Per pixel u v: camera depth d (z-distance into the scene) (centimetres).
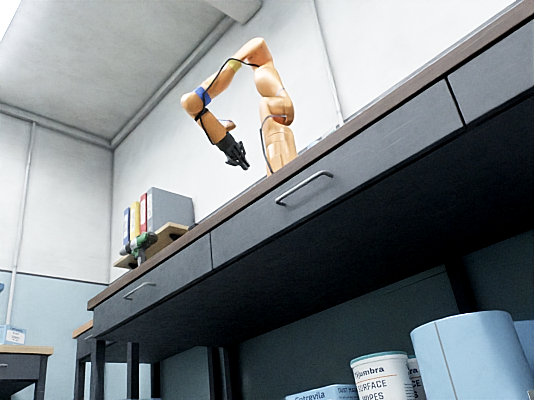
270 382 210.9
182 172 314.4
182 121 331.3
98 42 317.1
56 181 363.0
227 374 224.3
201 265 141.4
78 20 300.2
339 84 223.2
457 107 91.1
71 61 328.4
